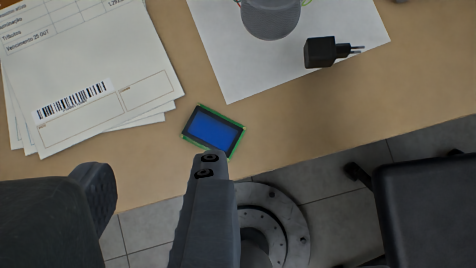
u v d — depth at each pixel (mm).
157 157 520
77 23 541
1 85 539
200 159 132
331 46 487
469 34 525
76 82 531
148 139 524
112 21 540
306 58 505
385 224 776
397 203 766
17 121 529
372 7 534
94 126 523
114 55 534
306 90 524
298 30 534
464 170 769
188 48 537
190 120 512
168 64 530
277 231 1127
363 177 1156
